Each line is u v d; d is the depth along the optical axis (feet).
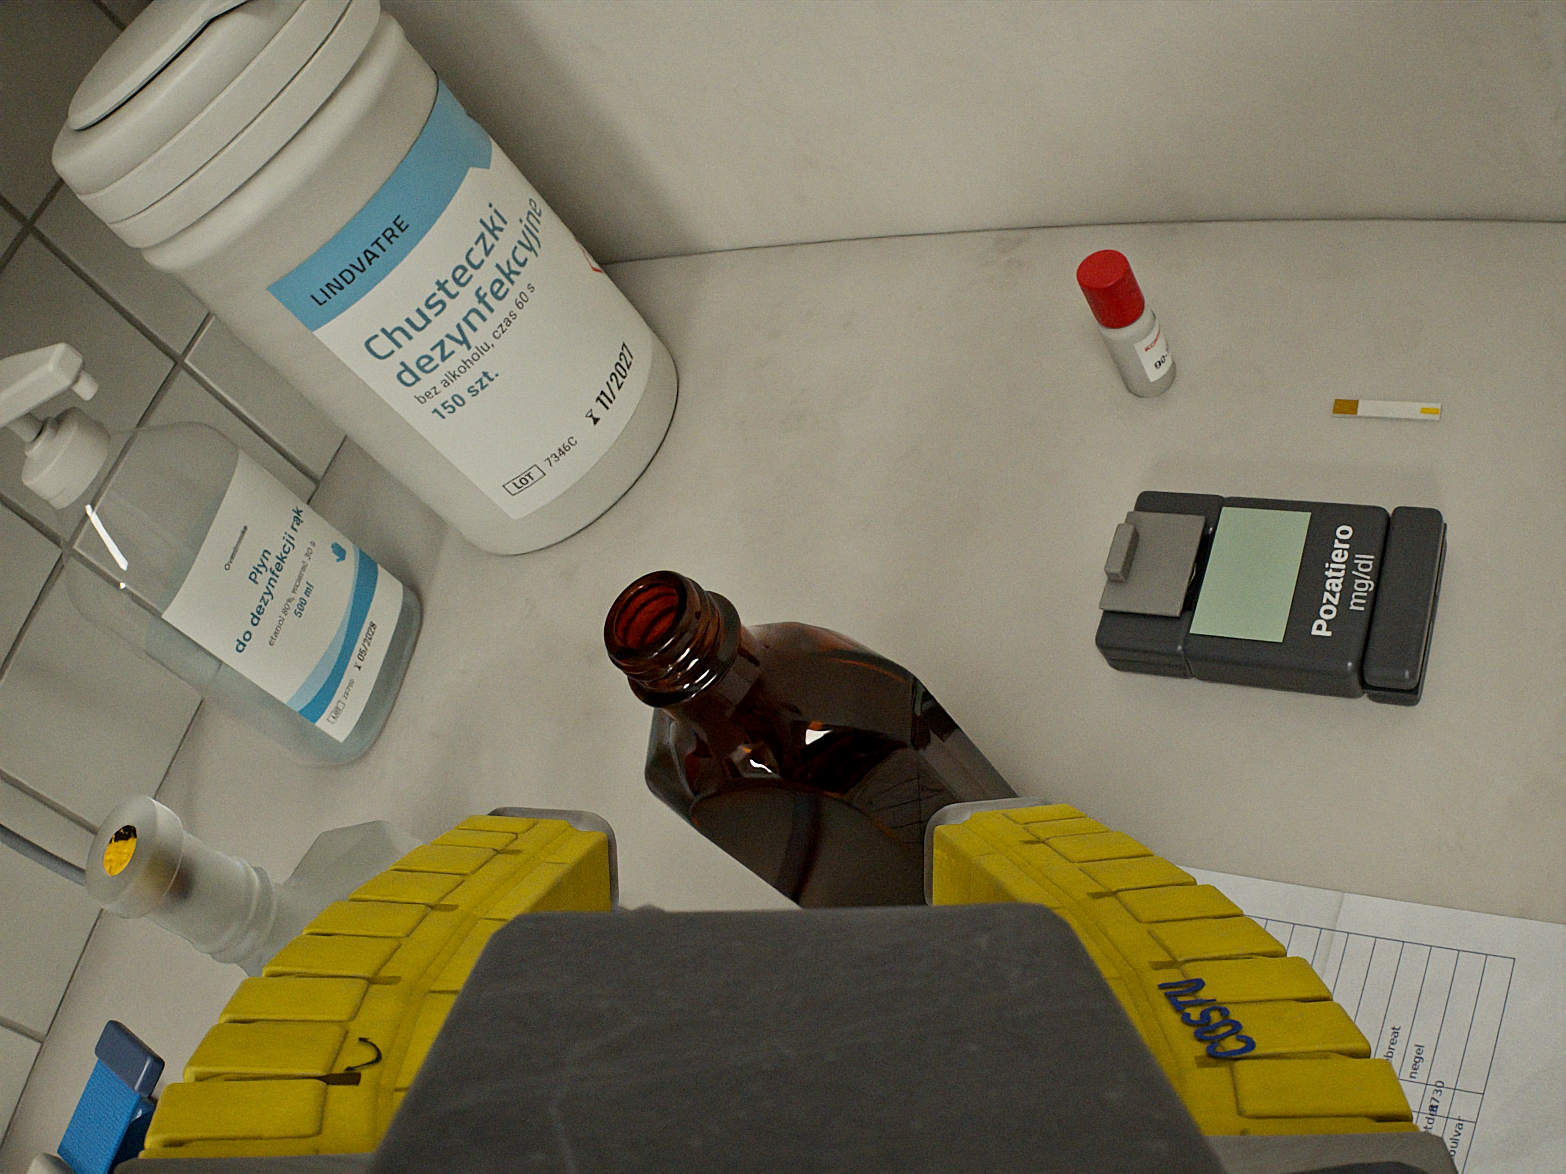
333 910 0.470
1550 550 1.057
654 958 0.209
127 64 1.220
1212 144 1.368
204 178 1.230
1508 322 1.190
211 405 1.937
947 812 0.604
